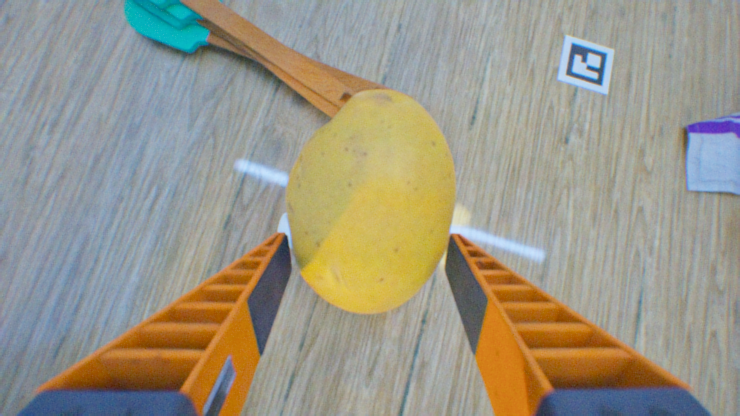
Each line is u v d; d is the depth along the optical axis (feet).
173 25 0.831
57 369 0.742
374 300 0.349
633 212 0.888
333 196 0.324
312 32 0.925
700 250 0.880
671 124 0.941
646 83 0.960
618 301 0.844
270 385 0.763
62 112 0.845
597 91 0.945
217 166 0.844
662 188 0.905
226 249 0.810
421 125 0.344
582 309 0.835
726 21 1.017
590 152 0.911
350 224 0.321
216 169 0.842
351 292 0.341
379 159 0.317
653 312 0.844
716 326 0.847
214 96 0.876
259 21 0.921
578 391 0.194
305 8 0.936
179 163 0.840
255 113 0.874
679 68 0.976
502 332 0.257
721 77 0.979
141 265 0.792
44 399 0.185
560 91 0.938
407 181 0.322
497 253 0.847
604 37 0.978
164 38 0.846
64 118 0.842
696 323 0.846
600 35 0.979
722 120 0.909
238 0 0.929
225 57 0.897
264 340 0.324
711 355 0.834
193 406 0.196
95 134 0.840
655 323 0.839
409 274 0.344
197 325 0.248
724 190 0.881
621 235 0.875
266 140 0.863
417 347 0.796
